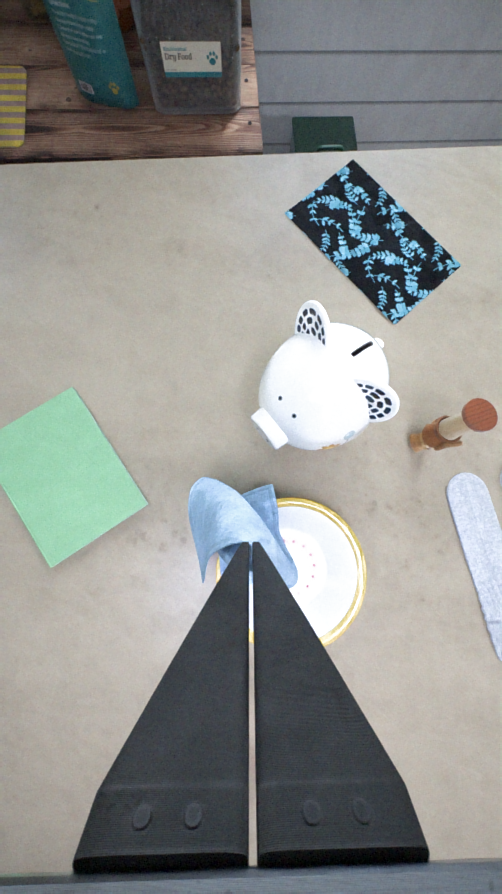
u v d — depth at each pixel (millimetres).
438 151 621
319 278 576
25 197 571
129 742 94
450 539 528
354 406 392
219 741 94
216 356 550
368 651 500
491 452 550
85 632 486
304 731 96
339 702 104
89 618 489
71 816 455
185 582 501
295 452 535
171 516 513
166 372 542
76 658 481
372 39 862
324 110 1014
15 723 466
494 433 554
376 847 73
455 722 493
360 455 539
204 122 699
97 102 688
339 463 536
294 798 81
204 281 566
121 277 560
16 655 478
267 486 498
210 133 696
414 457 542
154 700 105
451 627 510
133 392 536
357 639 502
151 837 75
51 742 465
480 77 961
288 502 476
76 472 505
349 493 530
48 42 707
